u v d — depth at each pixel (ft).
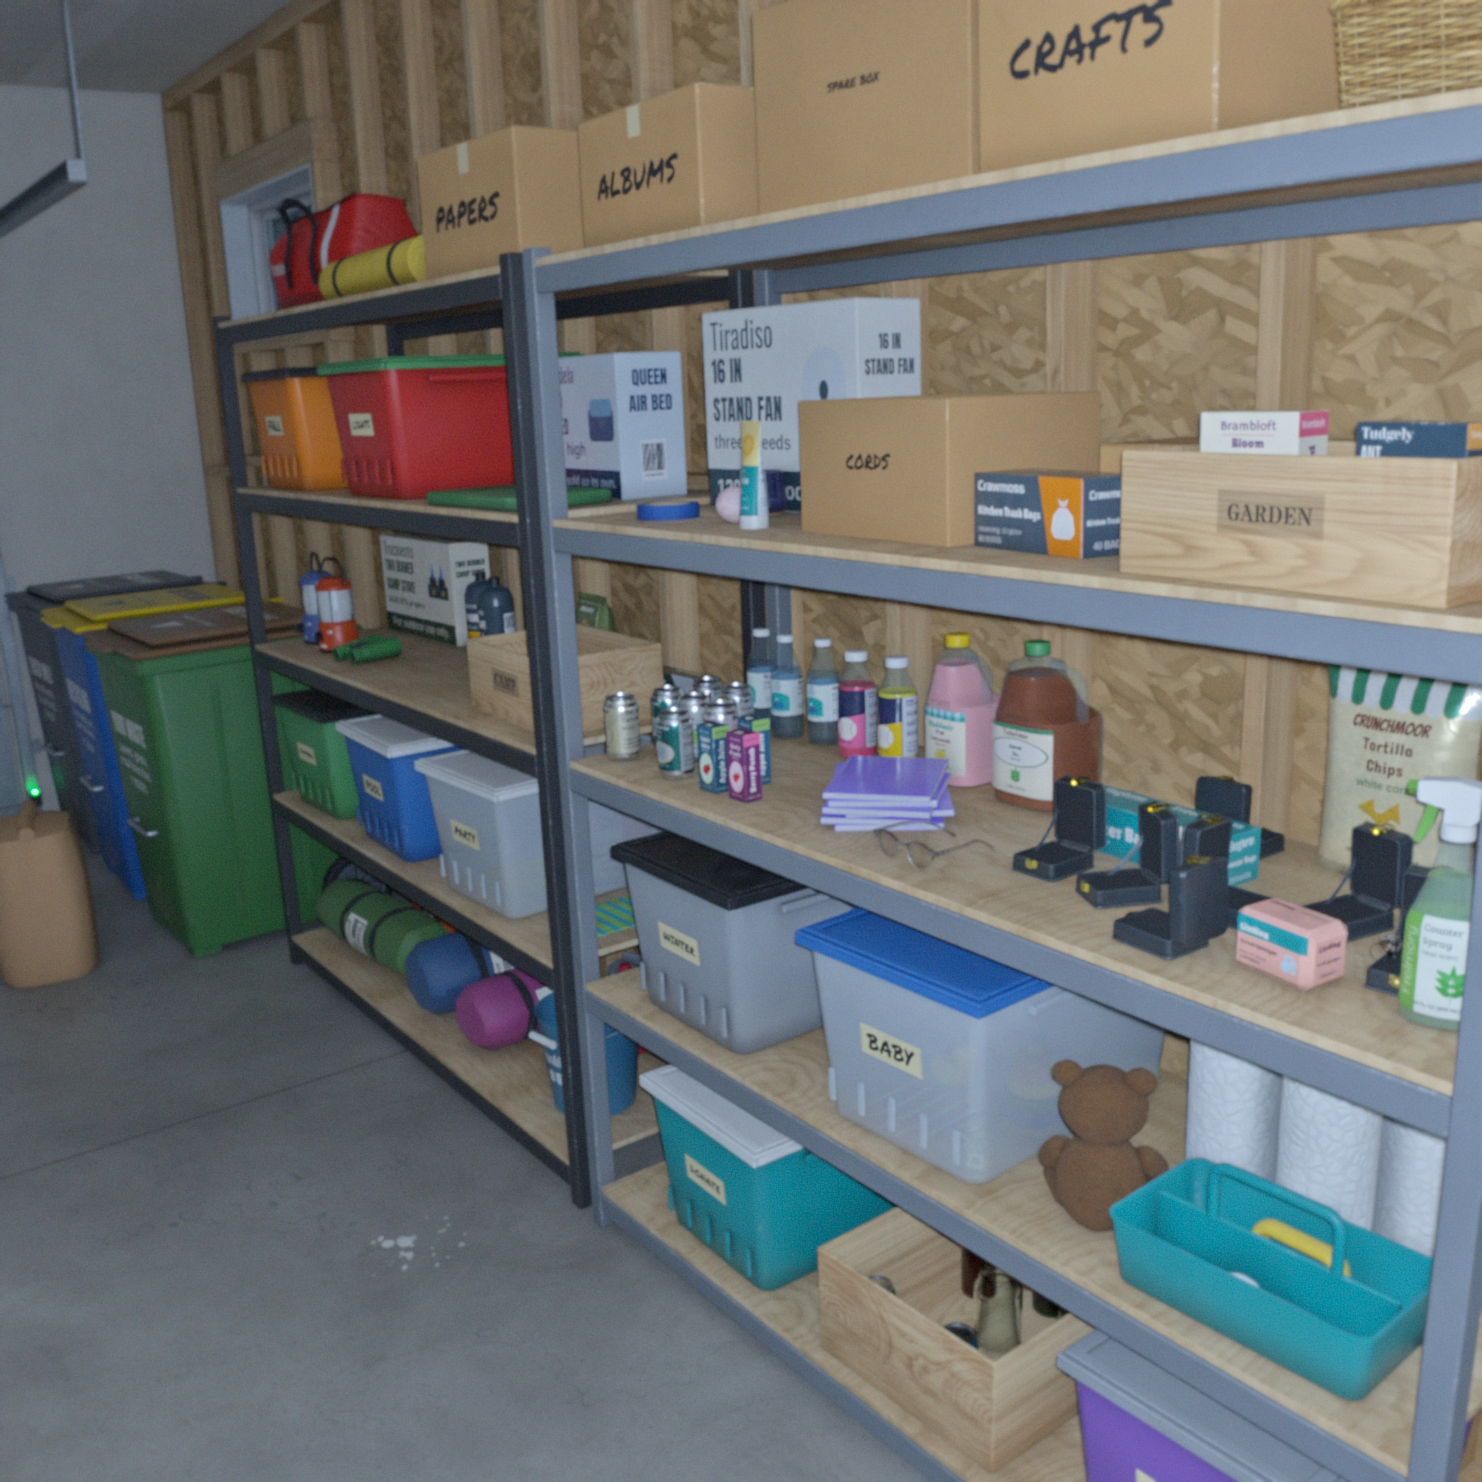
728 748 7.867
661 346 10.731
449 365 10.513
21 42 15.993
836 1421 7.779
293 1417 7.942
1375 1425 5.059
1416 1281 5.528
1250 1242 5.745
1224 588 4.897
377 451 10.714
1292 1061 4.948
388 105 14.237
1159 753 7.947
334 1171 10.536
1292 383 6.693
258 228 18.155
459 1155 10.708
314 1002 13.537
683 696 8.759
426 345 13.812
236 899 14.756
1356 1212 5.874
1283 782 7.237
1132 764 8.116
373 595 16.664
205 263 19.693
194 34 16.176
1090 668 8.216
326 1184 10.361
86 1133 11.189
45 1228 9.876
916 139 6.062
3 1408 8.045
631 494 9.704
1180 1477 5.842
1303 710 7.162
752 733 7.785
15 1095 11.849
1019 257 7.520
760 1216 8.215
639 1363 8.318
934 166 6.015
